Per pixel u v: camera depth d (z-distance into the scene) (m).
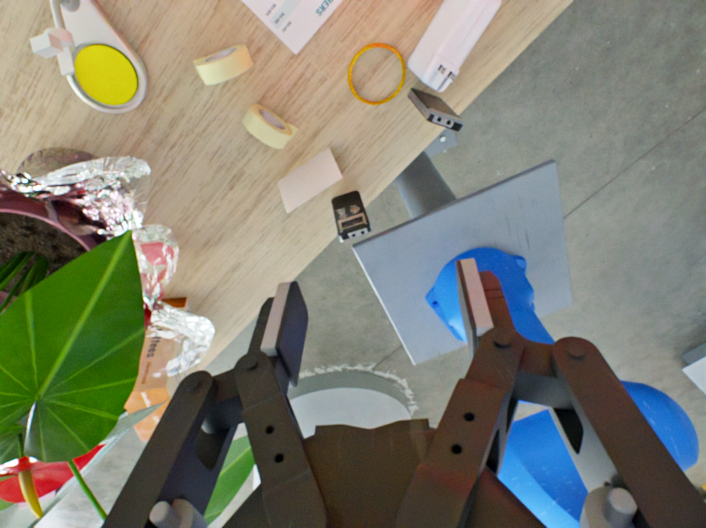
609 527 0.092
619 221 1.911
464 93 0.527
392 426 0.115
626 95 1.558
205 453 0.141
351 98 0.515
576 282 2.113
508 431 0.126
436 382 2.468
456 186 1.702
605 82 1.519
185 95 0.490
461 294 0.155
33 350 0.231
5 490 0.297
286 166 0.557
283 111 0.514
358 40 0.477
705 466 3.625
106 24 0.429
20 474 0.293
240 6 0.444
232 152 0.537
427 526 0.086
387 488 0.101
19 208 0.400
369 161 0.567
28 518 2.825
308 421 2.092
